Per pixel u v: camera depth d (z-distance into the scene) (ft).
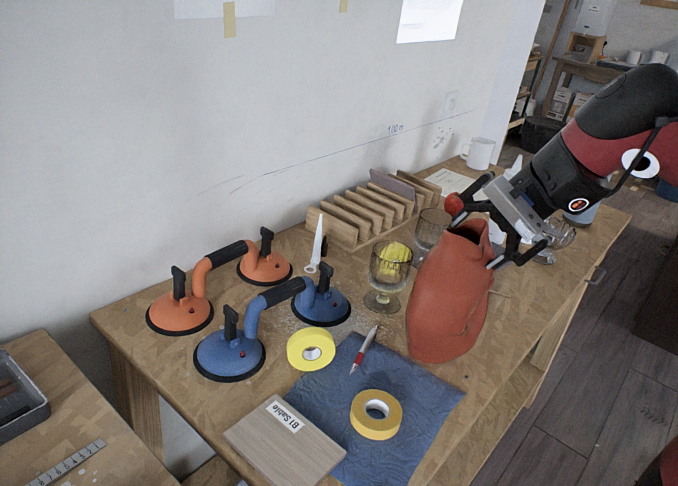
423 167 5.351
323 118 3.708
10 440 2.007
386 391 2.558
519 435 5.851
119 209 2.694
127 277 2.922
